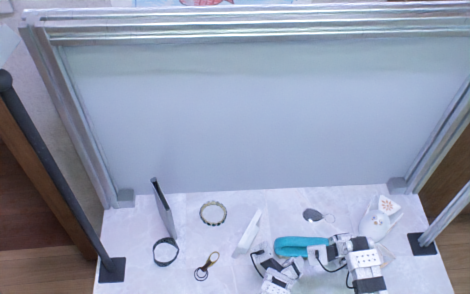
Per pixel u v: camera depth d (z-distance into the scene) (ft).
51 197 4.454
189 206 3.701
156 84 2.679
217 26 2.194
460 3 2.334
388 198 3.525
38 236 6.031
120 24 2.147
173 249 3.459
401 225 3.646
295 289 3.290
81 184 4.379
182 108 2.877
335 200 3.777
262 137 3.202
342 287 3.309
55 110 3.467
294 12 2.256
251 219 3.641
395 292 3.297
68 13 2.187
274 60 2.586
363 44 2.534
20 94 3.285
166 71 2.596
